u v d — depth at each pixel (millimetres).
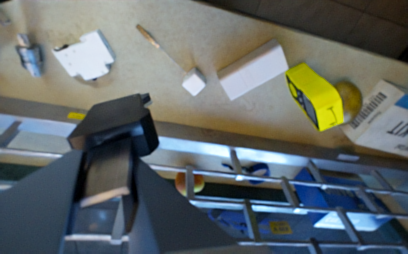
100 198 63
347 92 390
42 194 54
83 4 312
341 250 2704
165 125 449
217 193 588
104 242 1988
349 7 887
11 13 311
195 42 361
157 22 336
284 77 419
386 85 430
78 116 399
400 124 447
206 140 447
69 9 315
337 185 470
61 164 71
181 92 419
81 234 263
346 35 960
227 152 464
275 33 364
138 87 404
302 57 396
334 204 517
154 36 349
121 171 72
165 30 345
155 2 319
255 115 472
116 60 368
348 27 938
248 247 52
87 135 90
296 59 397
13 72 365
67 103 411
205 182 606
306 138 533
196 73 370
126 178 67
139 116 98
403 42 1007
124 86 400
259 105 456
